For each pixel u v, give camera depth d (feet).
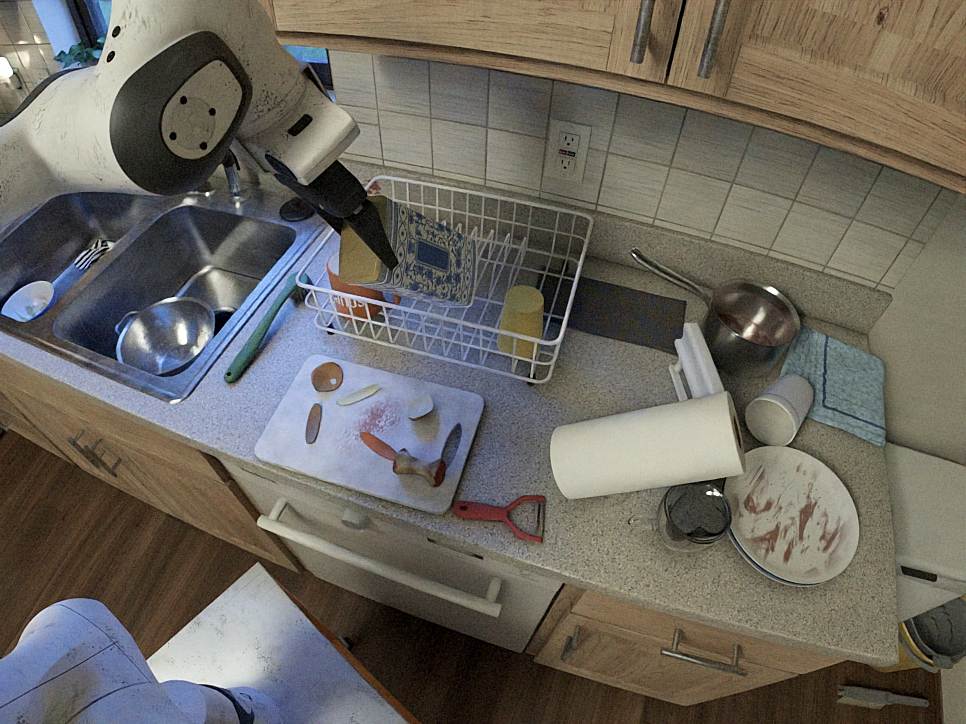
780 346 2.643
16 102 4.046
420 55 1.813
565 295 3.189
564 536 2.285
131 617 4.611
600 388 2.781
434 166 3.359
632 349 2.952
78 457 4.769
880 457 2.545
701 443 1.911
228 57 1.029
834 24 1.249
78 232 4.202
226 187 3.844
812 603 2.089
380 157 3.434
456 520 2.319
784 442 2.499
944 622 4.043
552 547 2.253
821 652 2.043
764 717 4.235
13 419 4.720
